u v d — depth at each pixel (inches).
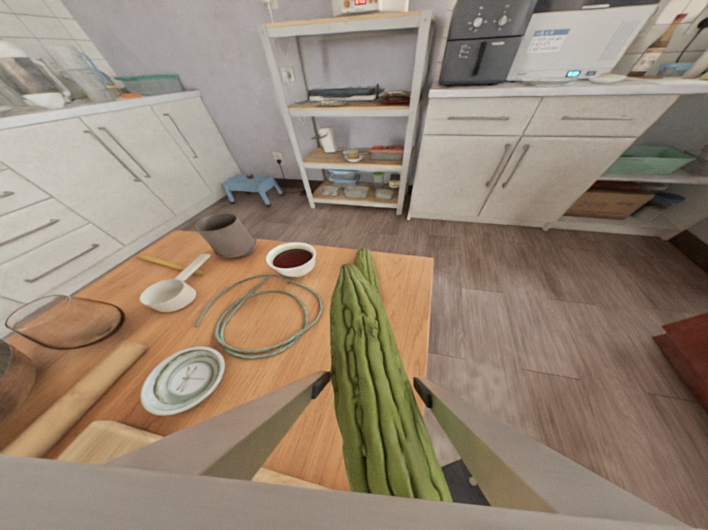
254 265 18.98
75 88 55.16
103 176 46.00
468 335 36.83
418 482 2.93
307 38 47.09
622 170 45.44
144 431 10.32
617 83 34.51
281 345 13.39
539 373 32.10
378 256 19.26
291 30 36.83
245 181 68.92
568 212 54.73
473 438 2.04
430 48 44.00
